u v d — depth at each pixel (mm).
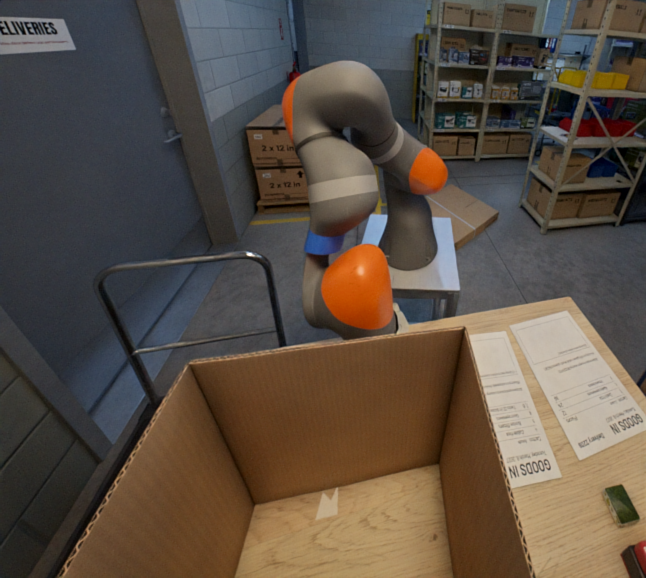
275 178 2395
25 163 965
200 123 1743
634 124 2435
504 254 2247
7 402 789
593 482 516
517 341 748
